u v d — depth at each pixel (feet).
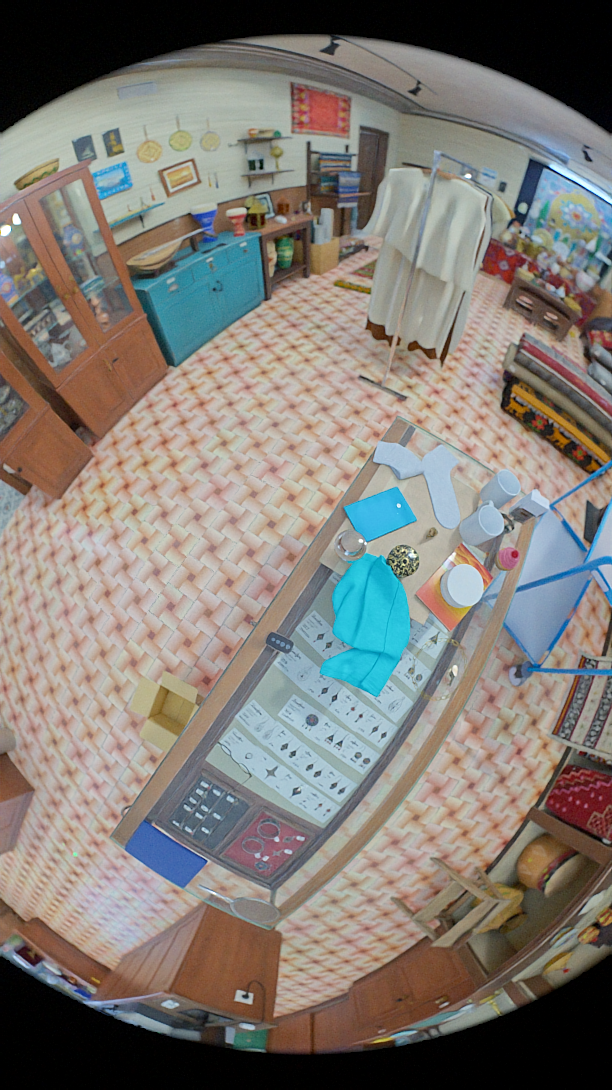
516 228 7.382
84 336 4.083
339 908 3.006
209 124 1.991
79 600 5.012
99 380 5.087
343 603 2.170
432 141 4.593
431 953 1.724
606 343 6.158
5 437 3.623
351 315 7.676
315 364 6.845
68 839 3.194
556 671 3.322
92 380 4.927
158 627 4.889
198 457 5.967
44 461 4.745
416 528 2.423
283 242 6.881
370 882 3.259
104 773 3.934
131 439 6.190
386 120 3.699
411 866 3.351
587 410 4.926
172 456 5.993
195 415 6.345
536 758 3.937
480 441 6.126
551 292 6.655
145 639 4.816
